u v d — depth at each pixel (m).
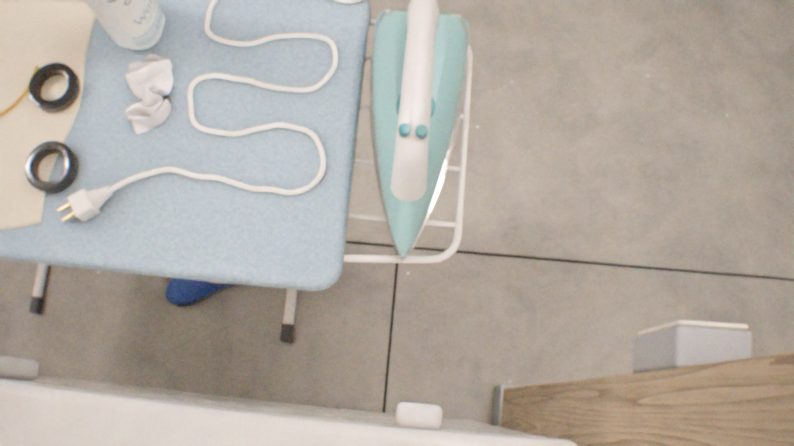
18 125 0.794
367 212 1.681
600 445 0.772
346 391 1.579
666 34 1.801
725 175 1.705
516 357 1.597
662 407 0.603
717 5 1.825
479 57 1.781
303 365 1.594
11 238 0.763
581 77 1.768
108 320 1.617
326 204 0.772
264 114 0.798
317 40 0.821
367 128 1.733
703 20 1.813
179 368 1.591
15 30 0.827
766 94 1.760
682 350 0.603
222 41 0.816
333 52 0.811
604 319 1.618
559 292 1.634
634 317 1.619
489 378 1.586
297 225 0.766
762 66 1.780
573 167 1.709
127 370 1.589
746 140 1.728
